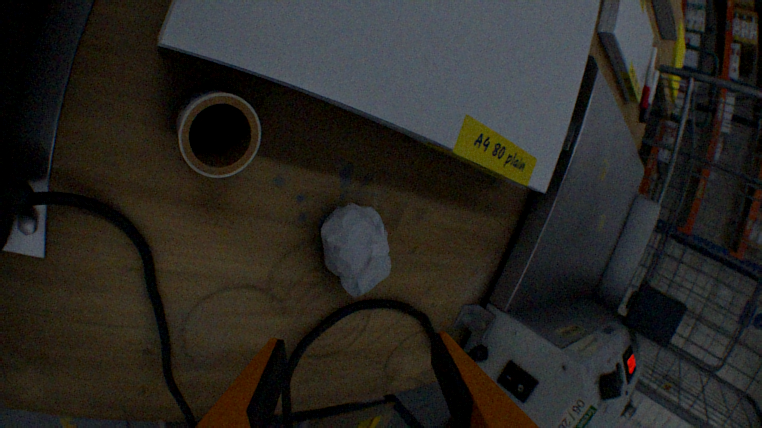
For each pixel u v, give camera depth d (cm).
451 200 28.0
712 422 146.7
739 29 134.1
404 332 31.0
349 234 19.3
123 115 12.9
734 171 84.0
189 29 9.9
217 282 18.8
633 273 53.9
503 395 5.8
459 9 15.9
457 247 30.8
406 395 208.7
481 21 17.0
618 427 210.2
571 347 30.0
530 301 37.7
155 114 13.9
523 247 34.1
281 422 122.3
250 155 13.0
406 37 14.9
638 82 42.2
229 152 14.1
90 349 14.9
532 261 33.6
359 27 13.4
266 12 11.1
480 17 16.9
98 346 15.2
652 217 52.6
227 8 10.3
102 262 14.3
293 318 23.0
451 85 17.5
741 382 138.4
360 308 25.4
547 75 22.3
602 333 38.3
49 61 9.6
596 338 35.3
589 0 23.0
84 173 12.6
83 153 12.3
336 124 19.7
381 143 22.0
